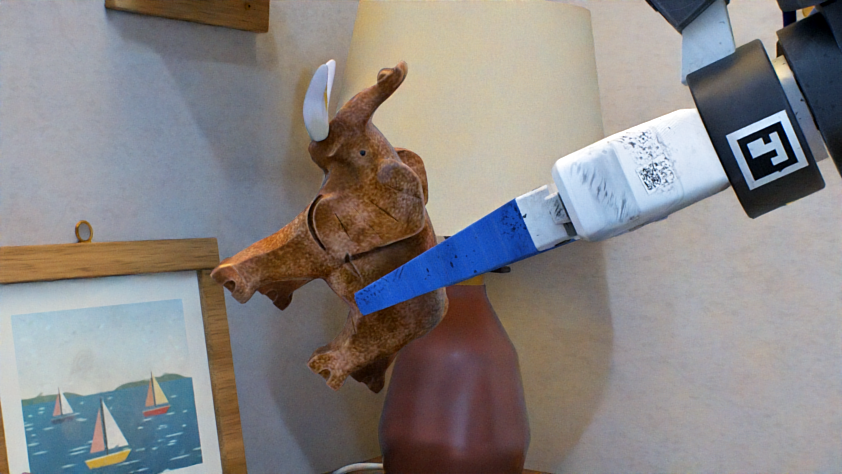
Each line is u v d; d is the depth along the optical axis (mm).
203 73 1107
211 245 1098
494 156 1070
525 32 1086
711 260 1238
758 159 506
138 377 1016
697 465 1249
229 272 555
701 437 1246
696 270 1244
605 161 471
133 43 1036
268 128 1184
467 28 1079
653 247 1264
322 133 550
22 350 925
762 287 1216
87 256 981
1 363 909
